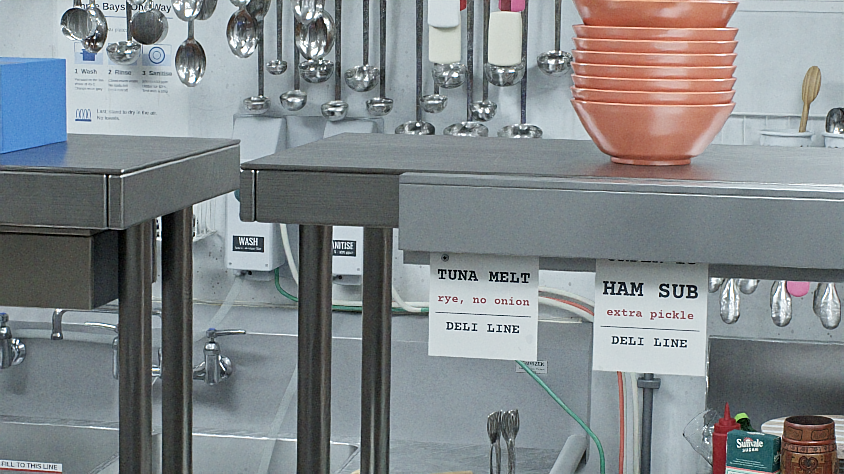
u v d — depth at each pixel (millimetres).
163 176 1376
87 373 4216
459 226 1303
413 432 4089
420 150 1481
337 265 4028
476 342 1328
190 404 1551
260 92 4106
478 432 4061
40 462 4193
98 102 4204
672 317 1299
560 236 1290
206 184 1477
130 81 4184
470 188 1298
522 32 3981
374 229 1612
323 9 3752
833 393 3935
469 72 4020
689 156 1386
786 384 3951
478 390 4050
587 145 1557
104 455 4162
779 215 1261
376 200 1334
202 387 4168
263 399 4145
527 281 1315
